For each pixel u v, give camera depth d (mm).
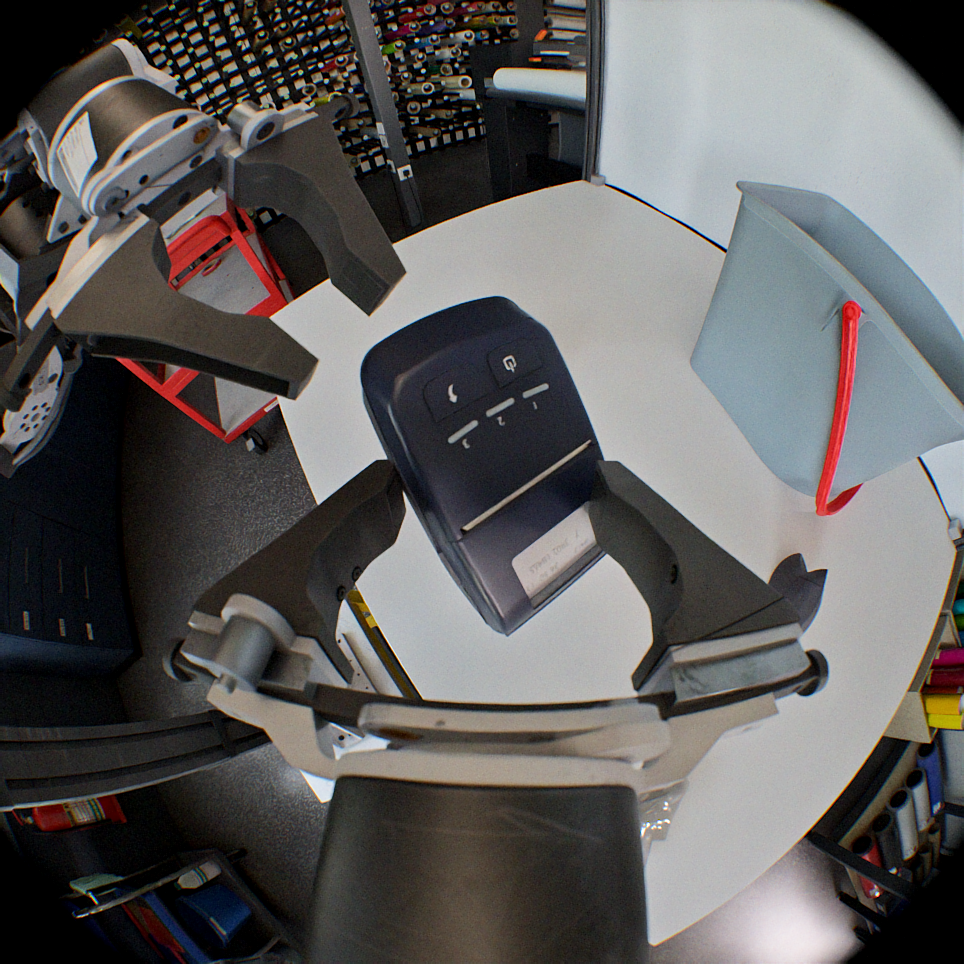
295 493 1253
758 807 210
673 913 162
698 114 327
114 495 1293
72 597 748
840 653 259
